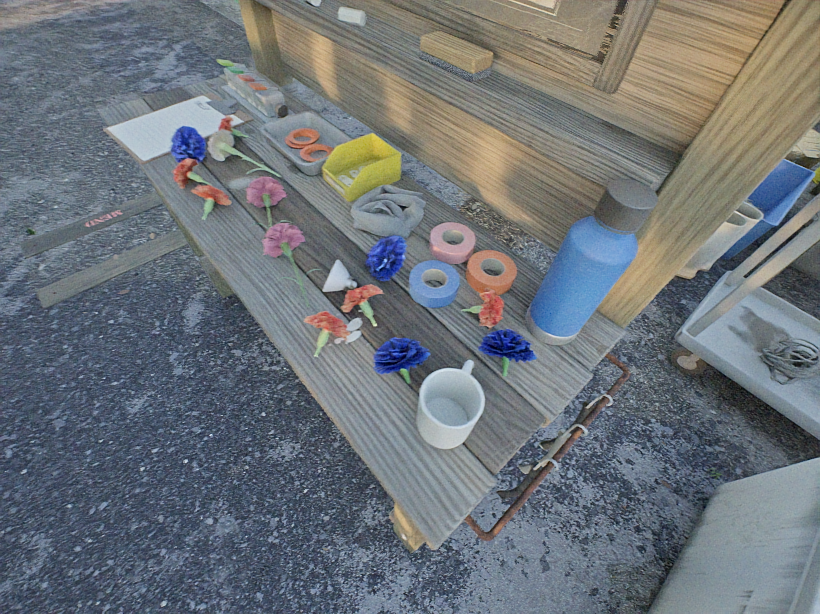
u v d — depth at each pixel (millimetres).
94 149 2332
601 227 453
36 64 3041
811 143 2134
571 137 497
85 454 1252
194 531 1133
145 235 1890
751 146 402
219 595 1044
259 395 1404
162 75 2994
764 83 369
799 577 720
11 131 2423
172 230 1919
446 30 681
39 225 1904
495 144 733
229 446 1289
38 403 1349
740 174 422
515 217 794
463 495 484
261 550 1112
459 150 815
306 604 1040
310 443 1306
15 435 1279
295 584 1066
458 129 785
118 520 1142
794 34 337
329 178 852
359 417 541
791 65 349
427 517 467
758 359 1366
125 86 2857
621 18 460
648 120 513
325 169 853
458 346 620
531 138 543
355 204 781
